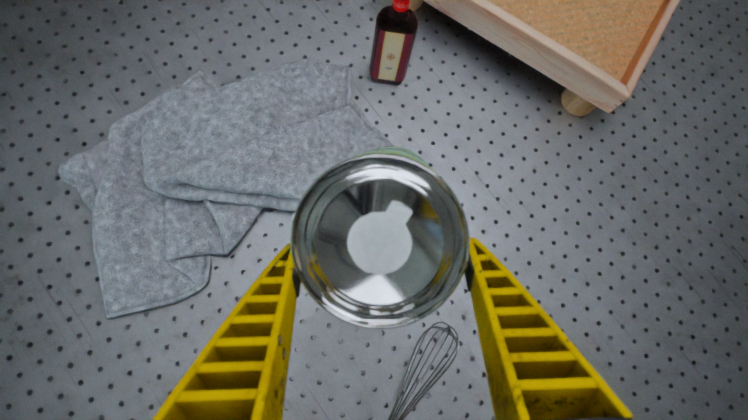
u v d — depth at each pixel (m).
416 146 0.648
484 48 0.702
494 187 0.645
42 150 0.588
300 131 0.587
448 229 0.182
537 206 0.645
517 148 0.665
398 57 0.601
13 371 0.521
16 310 0.537
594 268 0.631
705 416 0.596
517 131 0.672
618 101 0.600
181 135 0.579
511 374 0.141
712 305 0.637
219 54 0.650
